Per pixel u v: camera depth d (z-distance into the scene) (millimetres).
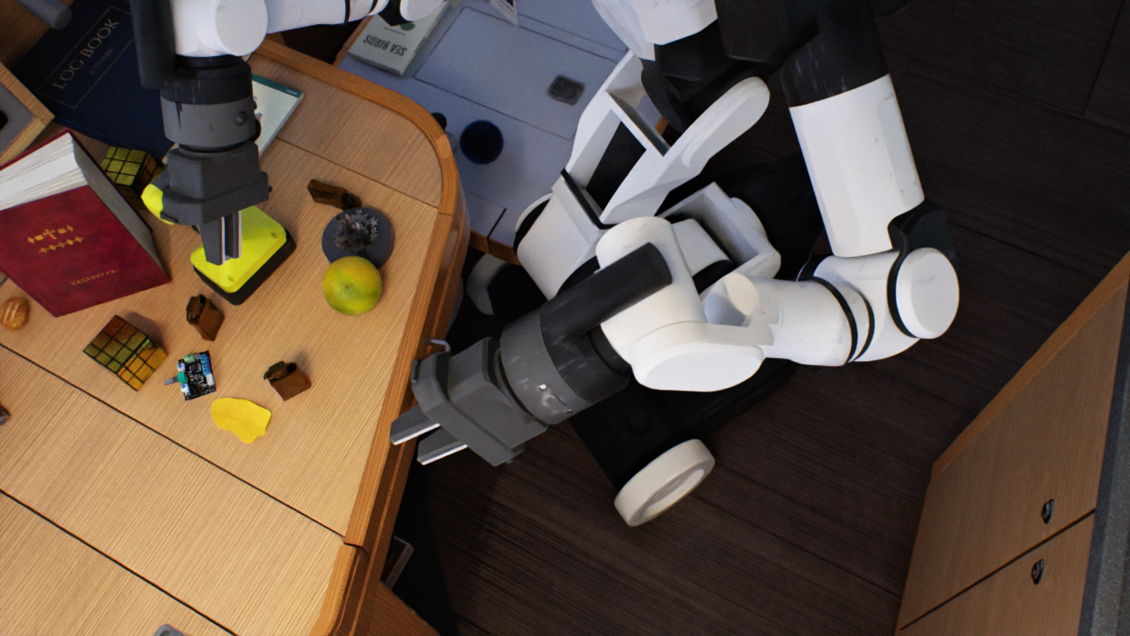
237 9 890
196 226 1188
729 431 1908
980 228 2083
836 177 847
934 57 2300
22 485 1113
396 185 1274
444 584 1804
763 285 771
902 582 1759
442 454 828
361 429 1121
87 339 1196
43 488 1110
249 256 1173
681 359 693
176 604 1042
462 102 1825
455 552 1830
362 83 1332
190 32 894
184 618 1034
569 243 1389
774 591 1765
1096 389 1046
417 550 1836
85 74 1371
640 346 699
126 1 1432
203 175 955
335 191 1232
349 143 1310
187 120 930
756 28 830
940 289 833
